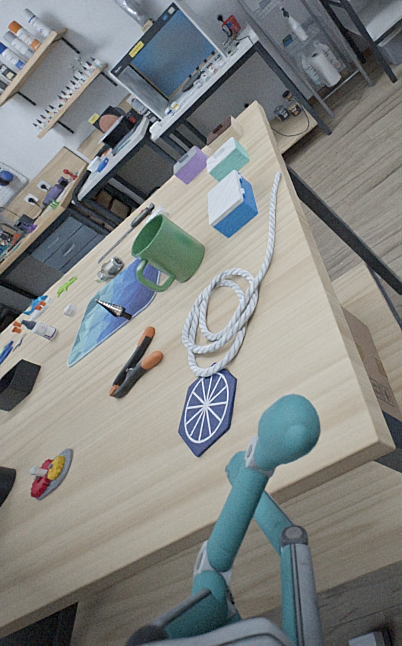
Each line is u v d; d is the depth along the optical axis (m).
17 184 2.812
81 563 0.381
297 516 0.893
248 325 0.431
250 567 0.895
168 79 2.402
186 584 0.977
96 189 2.370
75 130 2.664
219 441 0.357
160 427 0.426
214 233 0.633
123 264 0.850
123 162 2.290
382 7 2.219
